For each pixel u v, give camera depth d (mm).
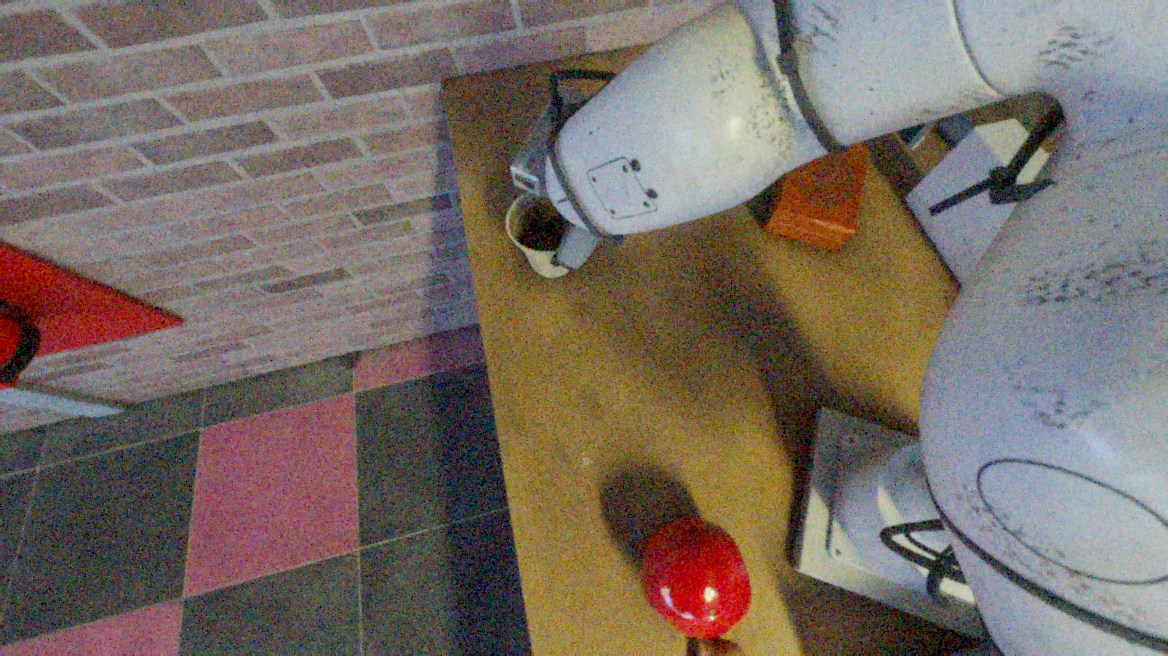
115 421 1429
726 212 605
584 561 434
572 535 443
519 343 527
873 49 137
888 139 659
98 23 539
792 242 585
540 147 336
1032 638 133
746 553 436
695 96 161
